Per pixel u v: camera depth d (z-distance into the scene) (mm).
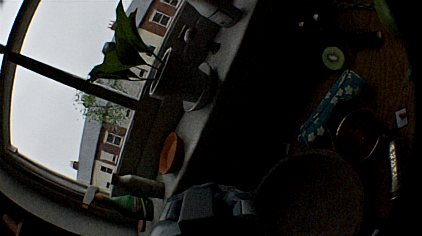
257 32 378
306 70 375
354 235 100
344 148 204
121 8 266
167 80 345
